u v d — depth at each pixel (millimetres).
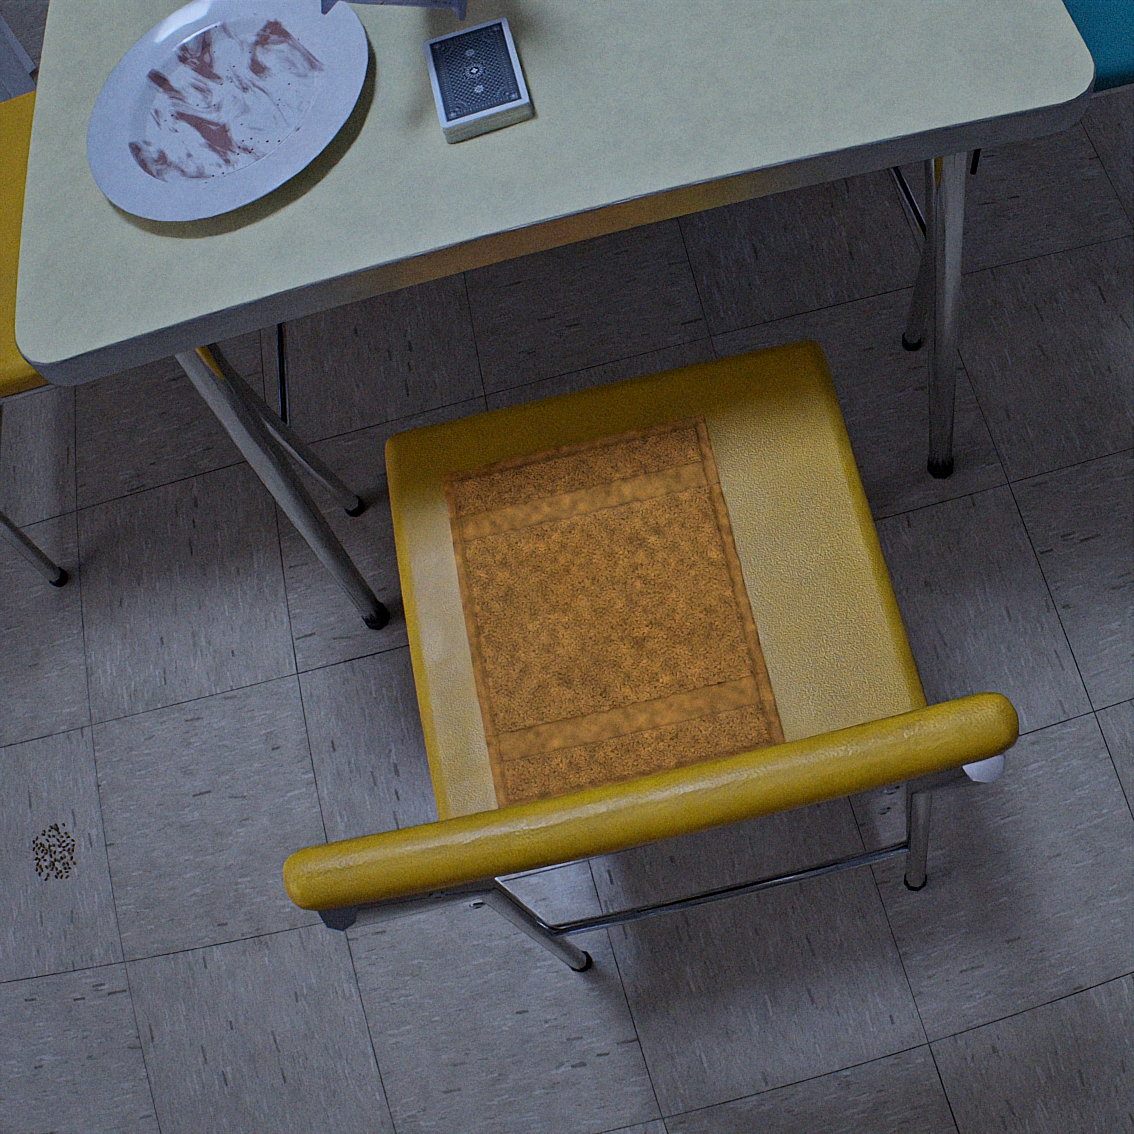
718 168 814
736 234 1667
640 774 899
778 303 1625
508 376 1559
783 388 1044
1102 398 1594
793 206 1691
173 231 774
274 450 1049
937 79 856
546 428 1016
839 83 850
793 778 565
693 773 565
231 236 774
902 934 1303
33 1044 1150
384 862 534
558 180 803
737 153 820
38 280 752
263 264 766
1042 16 889
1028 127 867
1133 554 1506
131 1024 1180
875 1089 1229
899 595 1468
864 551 988
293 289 761
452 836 542
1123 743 1407
